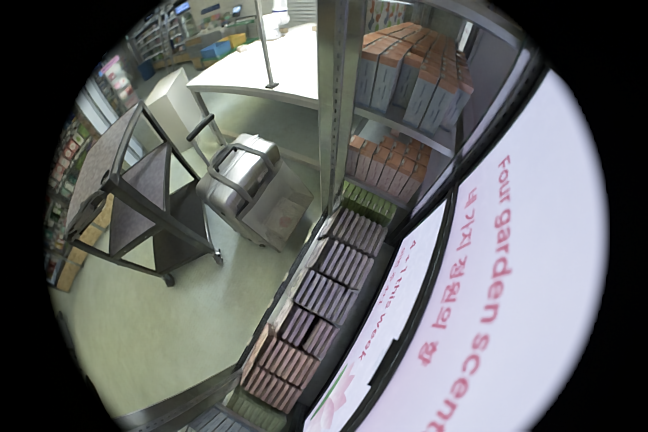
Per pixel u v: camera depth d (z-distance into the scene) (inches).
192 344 44.61
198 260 53.51
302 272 31.52
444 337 7.76
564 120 2.55
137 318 45.14
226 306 49.31
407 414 6.10
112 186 16.10
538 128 4.63
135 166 34.93
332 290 28.02
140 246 54.40
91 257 51.15
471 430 2.62
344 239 30.51
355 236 30.96
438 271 12.02
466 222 11.11
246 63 41.22
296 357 24.64
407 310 14.28
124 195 18.79
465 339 6.18
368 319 24.52
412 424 5.26
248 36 85.26
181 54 107.52
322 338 25.58
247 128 72.09
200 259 53.63
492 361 4.03
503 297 5.20
